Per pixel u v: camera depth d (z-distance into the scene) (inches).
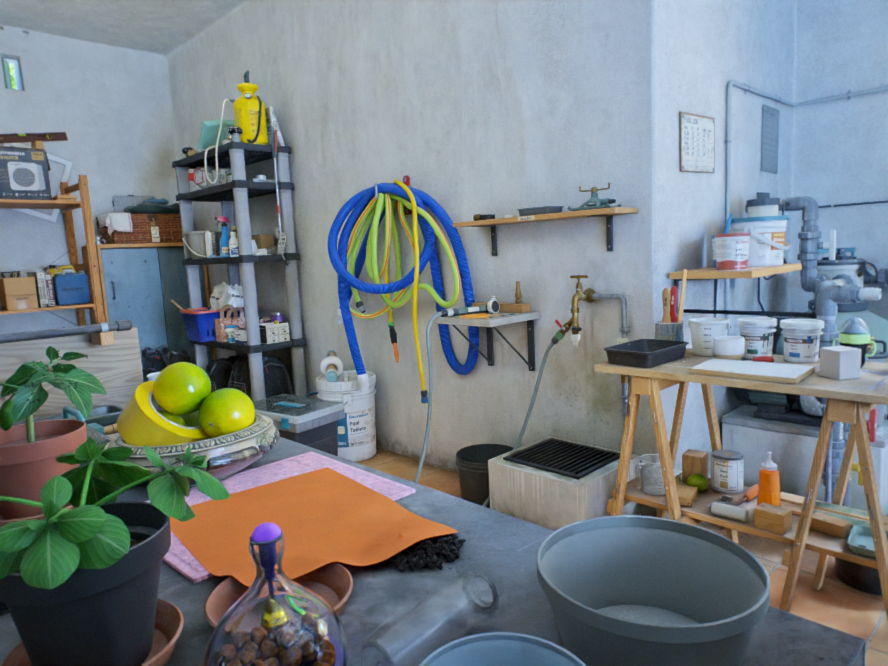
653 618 18.58
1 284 163.66
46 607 15.60
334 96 142.16
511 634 12.87
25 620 15.84
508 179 109.89
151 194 202.08
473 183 115.81
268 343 154.92
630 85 91.66
